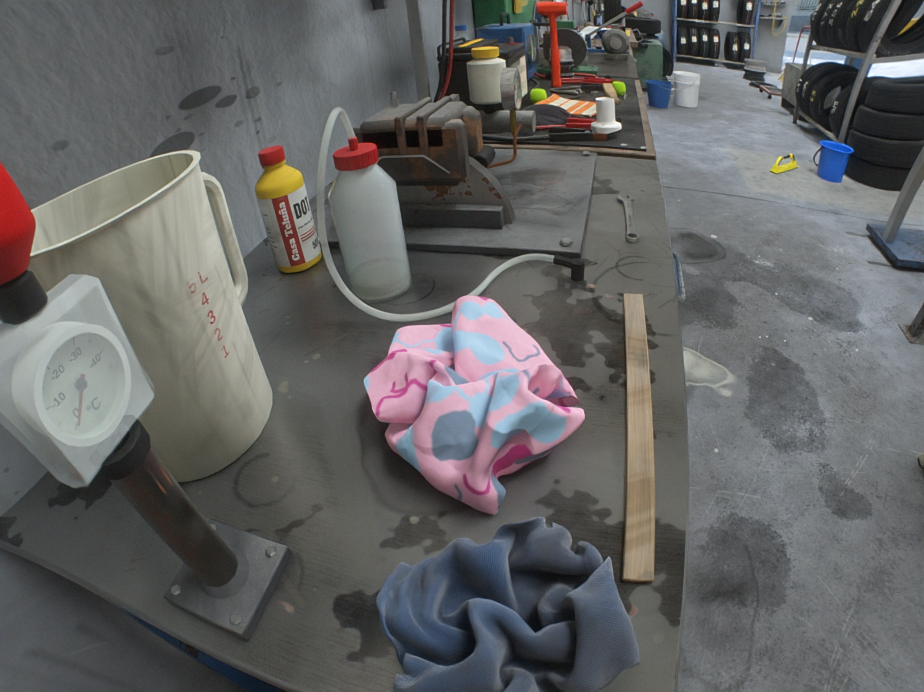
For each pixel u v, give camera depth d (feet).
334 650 0.953
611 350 1.627
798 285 6.786
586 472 1.274
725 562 3.770
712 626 3.348
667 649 0.885
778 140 12.777
